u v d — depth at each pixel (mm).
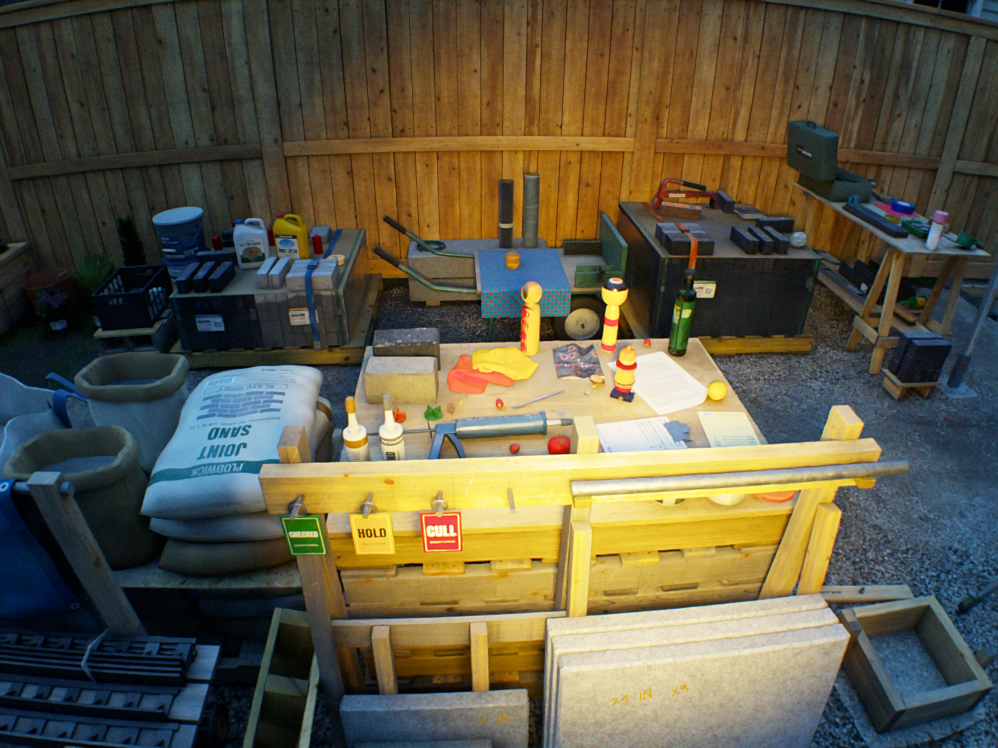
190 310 3115
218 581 1541
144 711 1116
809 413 3014
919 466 2650
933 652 1795
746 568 1494
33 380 3178
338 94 3593
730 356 3498
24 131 3475
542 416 1590
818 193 3746
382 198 3966
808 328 3817
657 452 1079
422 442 1581
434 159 3857
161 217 3619
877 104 3806
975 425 2920
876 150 3982
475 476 1037
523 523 1344
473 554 1396
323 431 1844
